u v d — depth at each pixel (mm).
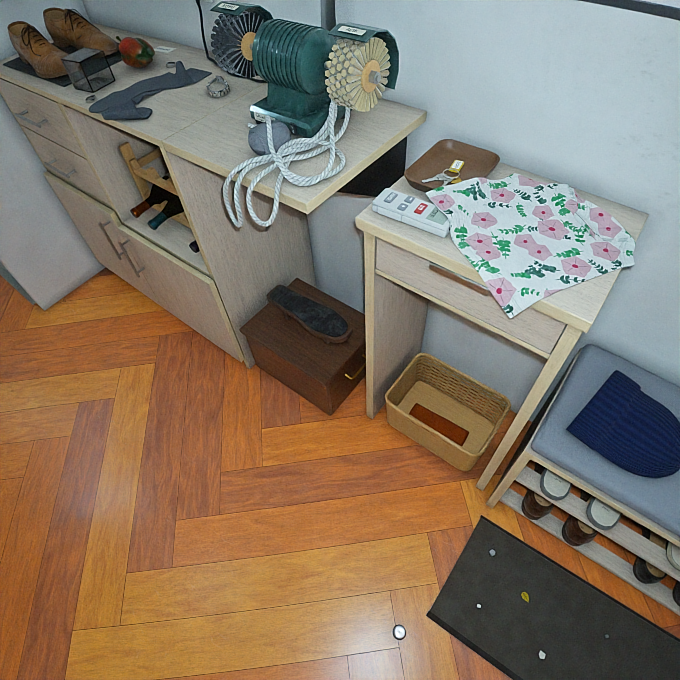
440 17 786
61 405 1565
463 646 1076
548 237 757
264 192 807
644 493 835
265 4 999
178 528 1288
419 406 1425
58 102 1116
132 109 999
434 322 1410
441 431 1364
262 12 876
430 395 1508
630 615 1086
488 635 1083
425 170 893
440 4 771
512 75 778
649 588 1073
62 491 1371
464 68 823
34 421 1530
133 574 1216
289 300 1361
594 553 1132
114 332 1761
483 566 1181
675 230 776
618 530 1008
